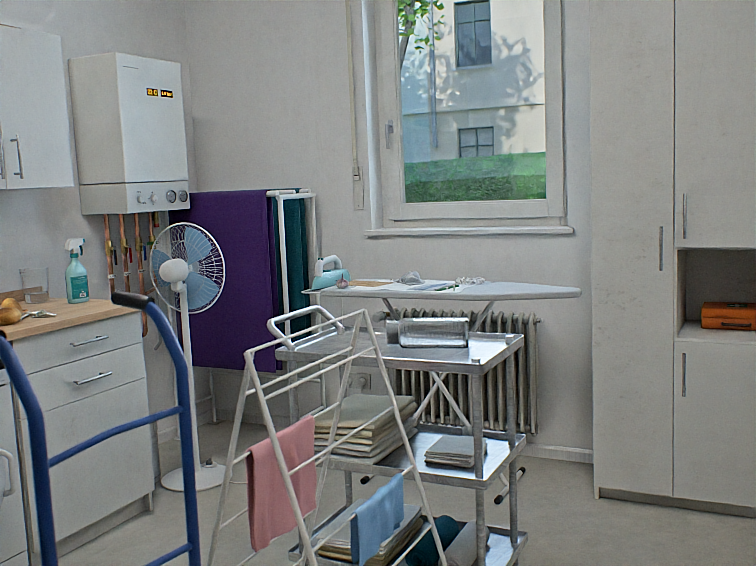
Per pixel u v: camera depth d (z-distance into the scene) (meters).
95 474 3.045
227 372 4.467
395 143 4.031
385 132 3.984
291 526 1.933
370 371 4.147
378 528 1.920
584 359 3.636
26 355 2.752
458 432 2.574
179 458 3.985
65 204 3.649
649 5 2.914
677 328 3.074
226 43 4.273
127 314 3.183
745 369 2.934
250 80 4.237
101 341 3.061
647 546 2.844
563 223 3.728
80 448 1.345
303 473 2.005
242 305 3.958
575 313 3.626
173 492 3.543
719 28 2.822
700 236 2.942
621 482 3.196
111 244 3.767
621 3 2.956
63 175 3.262
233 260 3.946
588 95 3.472
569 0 3.455
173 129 3.858
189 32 4.371
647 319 3.066
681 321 3.213
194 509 1.595
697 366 3.008
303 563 2.314
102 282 3.860
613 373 3.152
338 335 2.655
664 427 3.092
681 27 2.876
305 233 4.153
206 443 4.199
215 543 1.787
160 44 4.197
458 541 2.360
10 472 2.607
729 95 2.836
